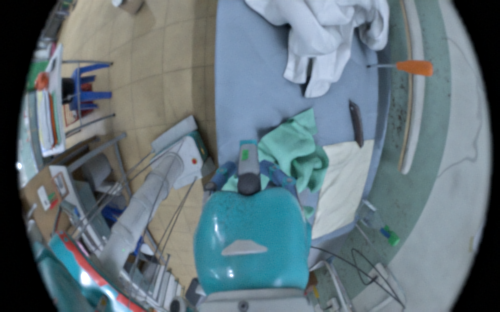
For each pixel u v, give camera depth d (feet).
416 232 0.629
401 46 0.683
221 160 0.988
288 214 0.202
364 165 1.216
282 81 0.858
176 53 2.768
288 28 0.730
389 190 1.177
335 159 1.115
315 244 1.565
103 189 2.596
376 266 1.052
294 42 0.600
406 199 0.879
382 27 0.452
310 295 2.820
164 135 3.047
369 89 0.939
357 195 1.347
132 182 3.747
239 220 0.201
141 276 2.732
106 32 1.687
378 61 0.844
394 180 1.105
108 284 0.400
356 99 0.960
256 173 0.273
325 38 0.526
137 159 3.521
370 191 1.536
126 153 3.374
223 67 0.781
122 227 1.011
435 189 0.467
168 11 2.230
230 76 0.807
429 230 0.445
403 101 0.890
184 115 3.376
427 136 0.597
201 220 0.223
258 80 0.839
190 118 3.112
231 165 0.542
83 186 1.330
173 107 3.249
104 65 2.011
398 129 1.029
